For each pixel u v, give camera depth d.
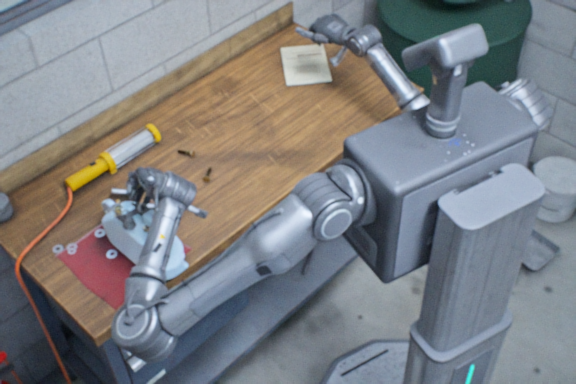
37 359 2.603
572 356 2.663
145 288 1.460
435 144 1.420
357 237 1.563
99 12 2.033
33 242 1.952
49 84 2.034
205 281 1.409
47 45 1.964
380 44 2.073
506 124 1.452
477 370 1.758
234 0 2.402
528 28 2.975
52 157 2.155
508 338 2.724
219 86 2.411
